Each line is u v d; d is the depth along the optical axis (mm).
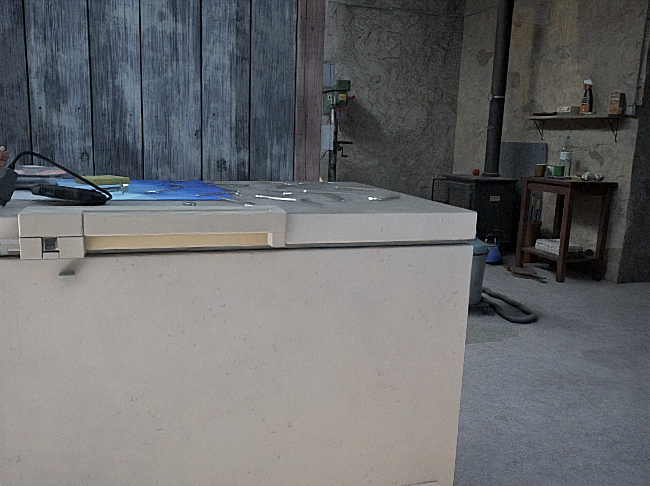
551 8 4869
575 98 4634
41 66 1630
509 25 4910
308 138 1901
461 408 2214
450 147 6379
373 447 1264
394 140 6150
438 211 1205
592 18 4444
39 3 1600
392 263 1193
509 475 1782
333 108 5465
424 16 5994
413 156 6263
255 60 1807
